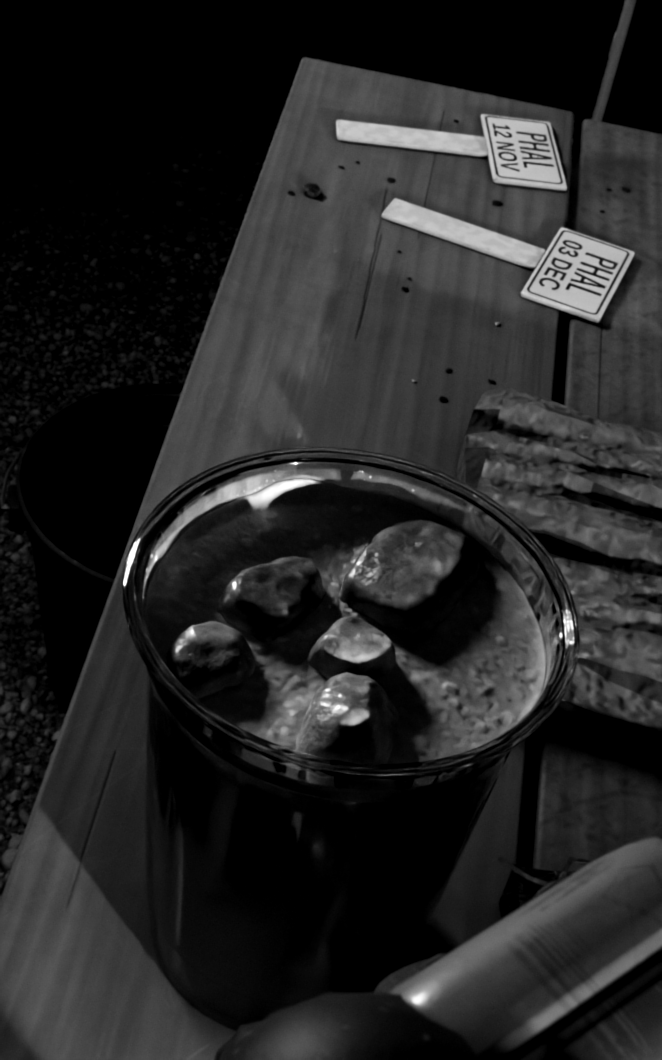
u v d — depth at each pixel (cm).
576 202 74.6
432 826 34.9
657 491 55.9
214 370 61.0
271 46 265.3
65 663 150.5
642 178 76.5
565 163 76.4
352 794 32.8
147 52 258.0
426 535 37.5
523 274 68.8
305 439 58.8
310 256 67.5
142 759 47.2
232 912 37.2
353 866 35.1
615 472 56.9
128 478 160.4
